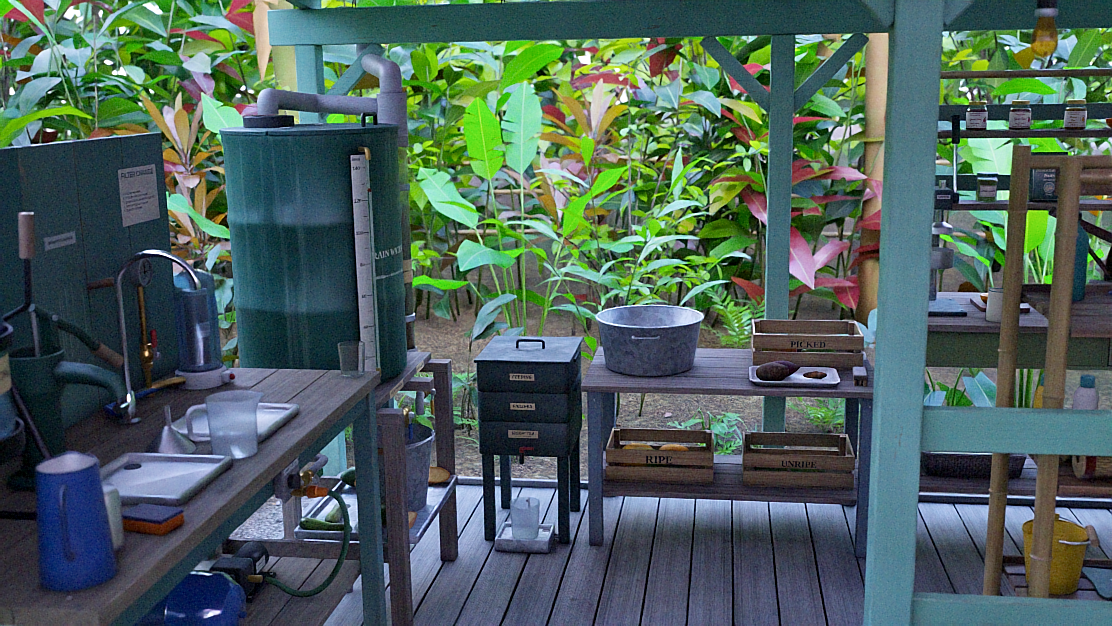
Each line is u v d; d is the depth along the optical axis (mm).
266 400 2952
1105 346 3761
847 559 4019
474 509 4556
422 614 3658
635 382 4048
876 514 2365
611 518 4428
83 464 1924
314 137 3265
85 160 2809
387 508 3386
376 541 3276
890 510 2358
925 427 2338
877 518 2366
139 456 2473
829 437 4365
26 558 1989
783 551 4095
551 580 3890
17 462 2497
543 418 4090
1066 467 2502
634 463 4254
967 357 3835
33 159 2597
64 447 2376
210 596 2693
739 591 3784
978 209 4114
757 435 4405
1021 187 2649
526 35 4427
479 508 4553
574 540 4252
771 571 3933
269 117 3457
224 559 3123
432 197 7277
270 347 3414
